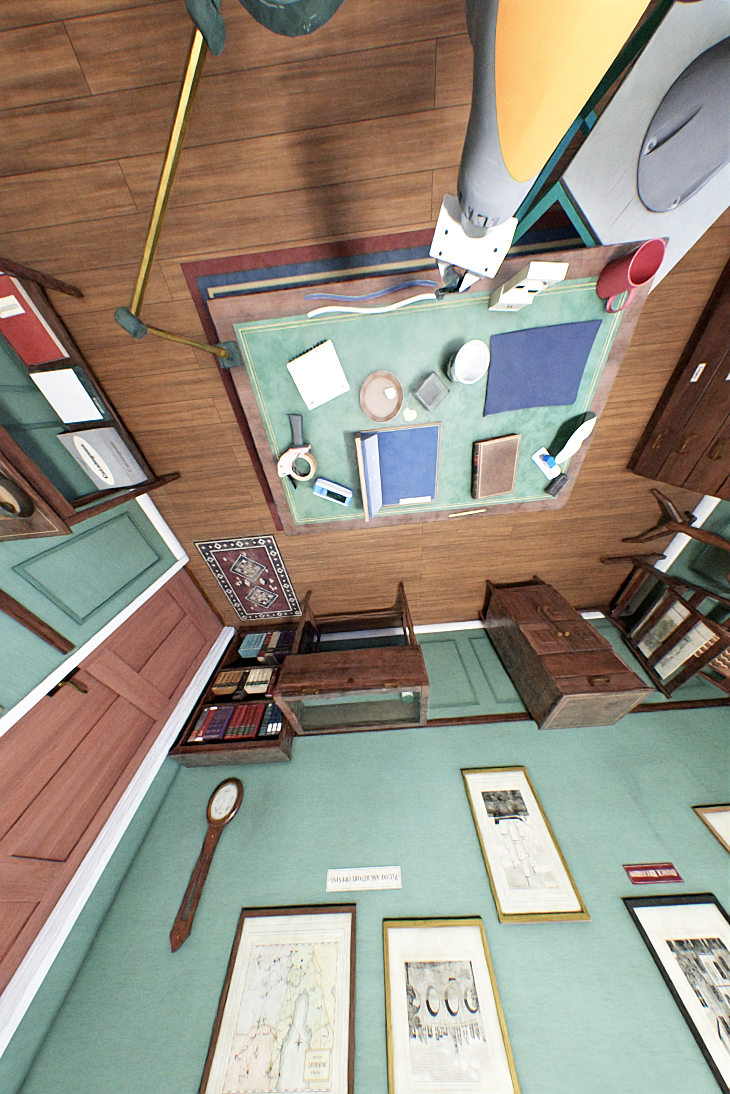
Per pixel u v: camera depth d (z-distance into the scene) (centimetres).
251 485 171.6
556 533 201.3
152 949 118.5
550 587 207.8
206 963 114.1
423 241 110.0
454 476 95.3
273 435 85.3
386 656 161.8
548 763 161.0
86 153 95.2
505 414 83.6
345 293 66.0
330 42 84.2
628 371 139.9
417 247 110.9
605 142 60.0
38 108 89.6
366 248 110.8
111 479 134.4
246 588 225.9
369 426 84.5
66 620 123.8
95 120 91.3
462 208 32.6
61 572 123.6
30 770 112.6
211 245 109.2
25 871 107.4
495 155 26.3
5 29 81.5
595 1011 97.4
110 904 130.5
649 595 232.2
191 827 152.4
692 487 132.9
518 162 26.3
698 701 181.1
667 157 58.0
